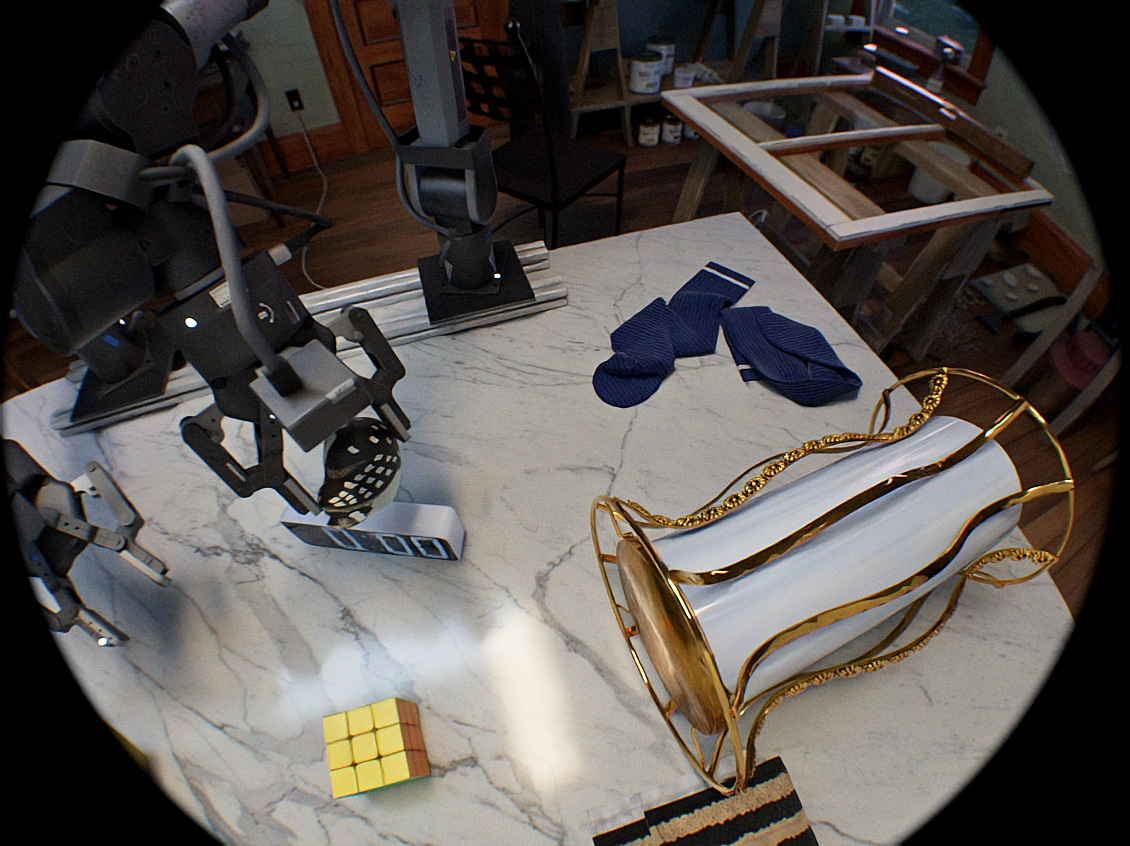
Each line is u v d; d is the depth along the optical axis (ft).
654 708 1.225
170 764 1.108
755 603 0.897
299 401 0.735
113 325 1.720
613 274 2.305
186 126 0.683
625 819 1.055
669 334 2.003
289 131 8.326
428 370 1.968
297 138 8.416
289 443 1.769
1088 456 4.557
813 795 1.071
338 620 1.381
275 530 1.558
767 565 0.937
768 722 1.187
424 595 1.425
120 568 1.467
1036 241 6.614
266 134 7.885
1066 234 6.070
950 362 5.451
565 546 1.506
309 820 1.060
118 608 1.382
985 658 1.225
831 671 0.902
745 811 0.982
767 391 1.852
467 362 1.989
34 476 0.944
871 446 1.207
